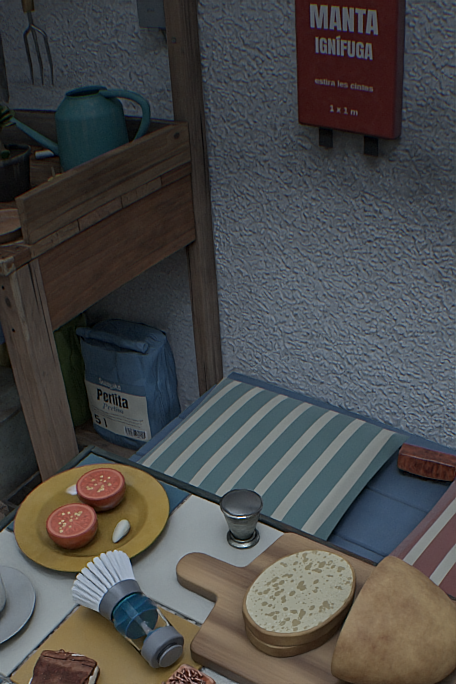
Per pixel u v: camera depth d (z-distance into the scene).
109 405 1.684
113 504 0.927
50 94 1.376
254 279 1.468
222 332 1.612
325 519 1.243
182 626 0.838
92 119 1.143
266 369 1.619
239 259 1.452
